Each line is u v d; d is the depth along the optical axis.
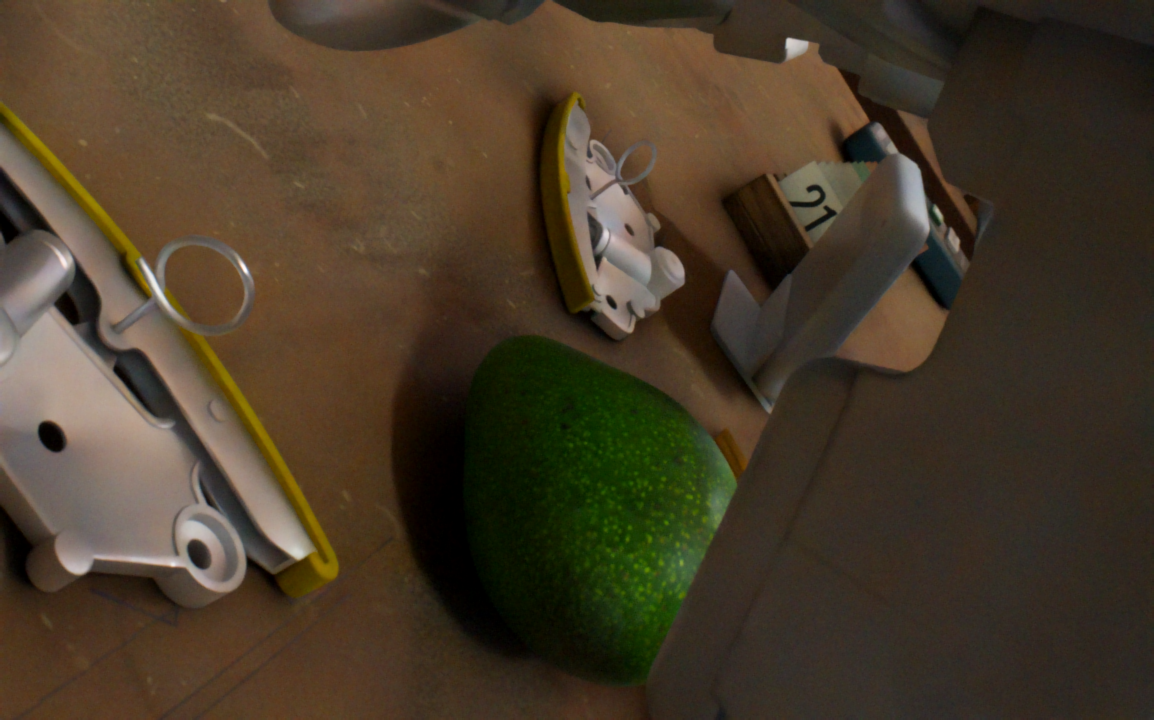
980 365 0.056
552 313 0.356
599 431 0.234
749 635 0.058
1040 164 0.057
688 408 0.396
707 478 0.231
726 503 0.231
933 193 1.168
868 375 0.059
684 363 0.416
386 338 0.277
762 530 0.063
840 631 0.055
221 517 0.191
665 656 0.064
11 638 0.152
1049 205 0.056
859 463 0.058
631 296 0.393
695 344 0.435
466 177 0.362
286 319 0.251
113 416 0.185
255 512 0.195
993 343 0.056
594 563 0.215
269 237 0.263
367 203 0.306
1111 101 0.056
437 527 0.249
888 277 0.420
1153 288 0.051
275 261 0.260
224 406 0.205
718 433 0.404
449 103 0.383
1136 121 0.055
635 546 0.216
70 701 0.153
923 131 1.280
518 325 0.334
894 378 0.058
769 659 0.057
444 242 0.328
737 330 0.473
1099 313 0.053
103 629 0.166
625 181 0.401
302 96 0.311
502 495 0.232
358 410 0.252
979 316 0.057
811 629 0.056
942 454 0.055
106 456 0.178
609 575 0.214
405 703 0.208
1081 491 0.050
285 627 0.197
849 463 0.058
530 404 0.247
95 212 0.207
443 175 0.351
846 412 0.060
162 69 0.266
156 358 0.199
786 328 0.457
